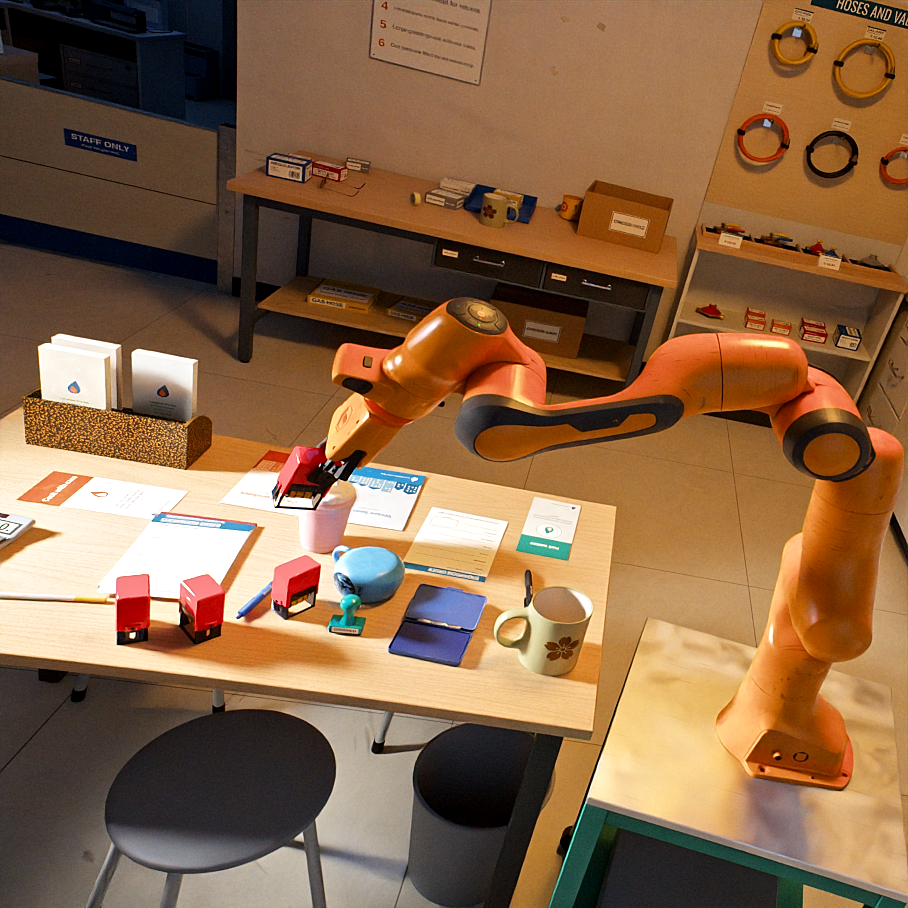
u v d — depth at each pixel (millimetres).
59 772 1902
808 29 3527
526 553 1717
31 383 3157
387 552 1532
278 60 3696
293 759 1535
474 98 3763
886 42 3649
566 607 1487
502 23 3625
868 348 4116
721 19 3621
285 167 3386
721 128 3824
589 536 1817
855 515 1197
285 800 1467
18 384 3135
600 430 1053
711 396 1089
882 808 1402
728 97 3764
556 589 1467
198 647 1338
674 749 1407
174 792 1442
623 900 1575
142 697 2098
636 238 3679
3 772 1882
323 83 3737
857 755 1489
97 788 1886
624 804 1295
